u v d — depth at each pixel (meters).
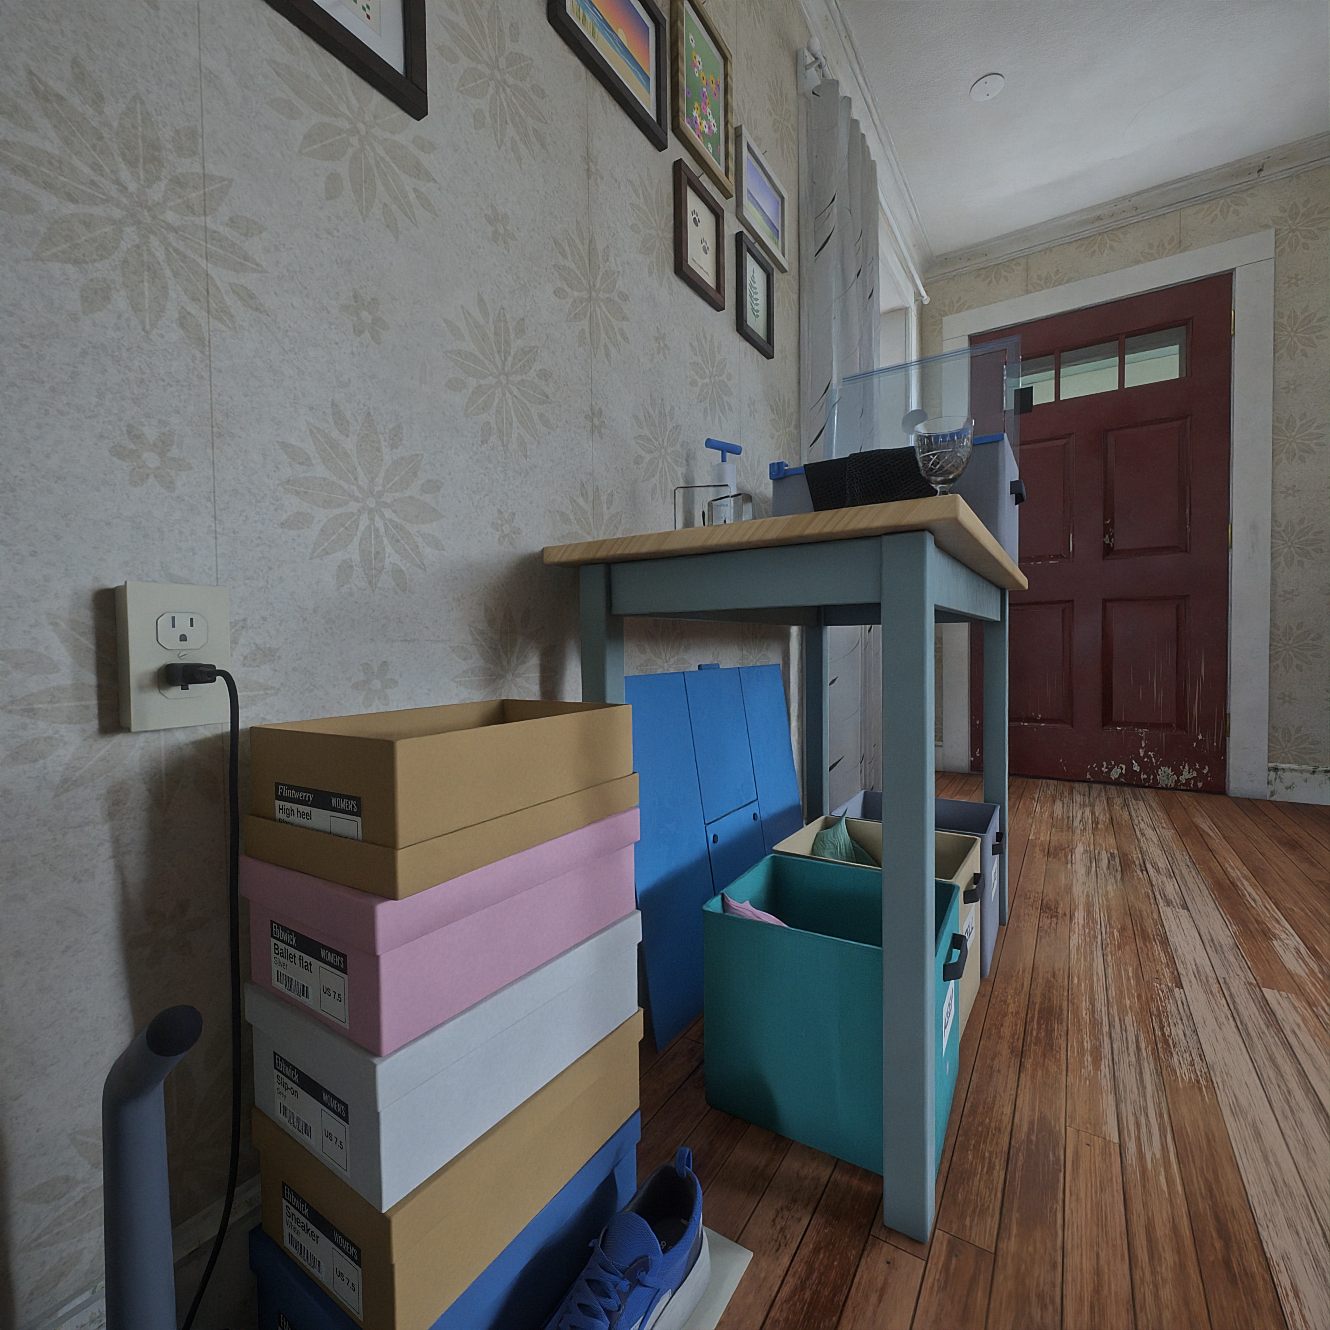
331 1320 0.492
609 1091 0.667
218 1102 0.567
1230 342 2.498
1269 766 2.460
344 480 0.662
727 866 1.235
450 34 0.771
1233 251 2.472
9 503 0.454
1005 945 1.316
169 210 0.533
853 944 0.755
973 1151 0.786
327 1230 0.505
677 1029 1.029
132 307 0.513
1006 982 1.173
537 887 0.579
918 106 2.158
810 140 1.740
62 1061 0.479
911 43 1.931
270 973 0.541
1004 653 1.387
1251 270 2.445
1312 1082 0.899
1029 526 2.888
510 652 0.857
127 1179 0.393
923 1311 0.599
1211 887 1.608
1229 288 2.495
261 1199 0.567
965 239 2.875
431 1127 0.487
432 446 0.752
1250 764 2.491
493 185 0.828
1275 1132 0.809
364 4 0.669
